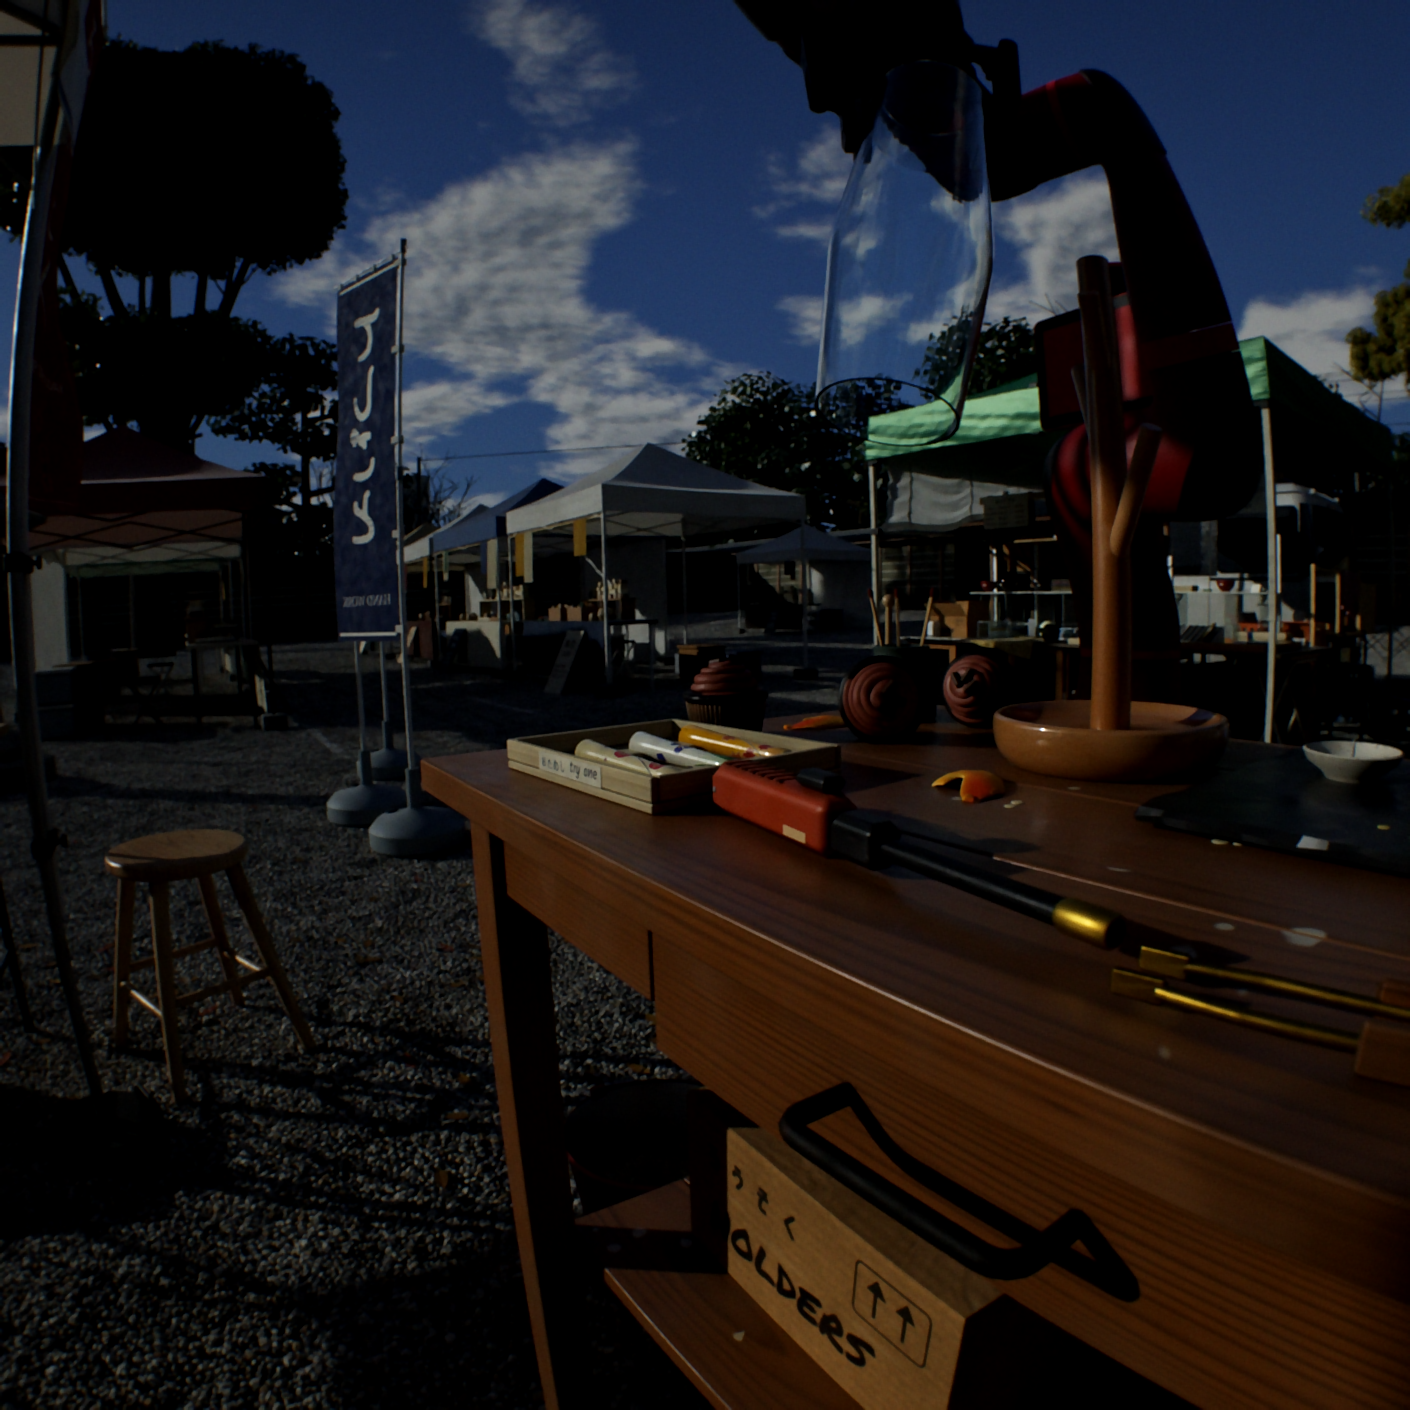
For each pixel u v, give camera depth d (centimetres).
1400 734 431.0
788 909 29.2
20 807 365.0
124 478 585.0
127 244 1850.3
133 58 1512.7
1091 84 70.1
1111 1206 19.6
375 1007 180.6
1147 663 98.7
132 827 333.2
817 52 43.2
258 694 715.9
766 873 33.3
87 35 111.9
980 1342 38.2
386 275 300.0
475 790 50.6
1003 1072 19.0
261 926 155.8
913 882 31.4
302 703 831.7
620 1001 186.6
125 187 2082.2
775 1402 45.9
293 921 233.1
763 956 27.1
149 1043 156.7
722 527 1067.7
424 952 213.9
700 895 31.0
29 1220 95.2
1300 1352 14.3
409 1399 76.6
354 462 320.4
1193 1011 18.3
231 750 553.4
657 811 43.2
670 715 673.9
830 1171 24.3
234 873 153.1
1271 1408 14.6
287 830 337.0
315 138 1877.7
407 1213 111.4
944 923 27.1
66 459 136.1
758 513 897.7
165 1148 122.1
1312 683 380.8
